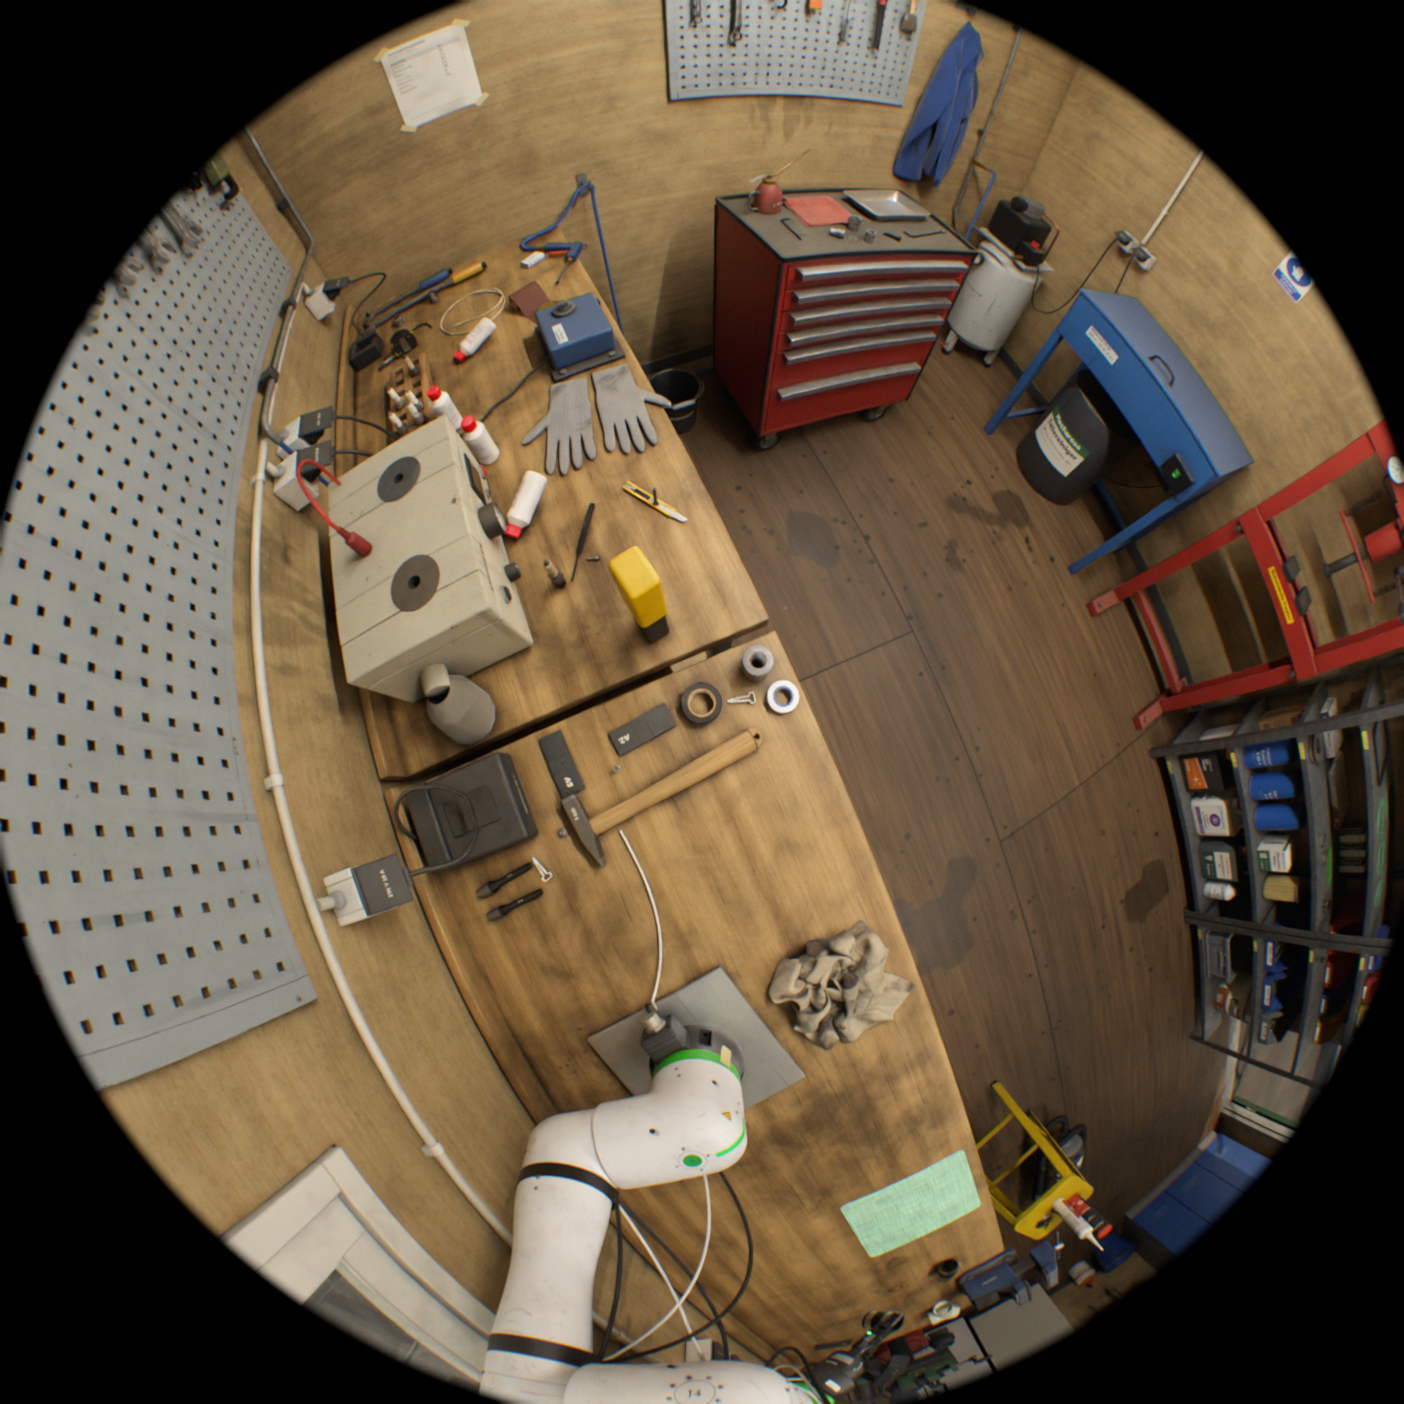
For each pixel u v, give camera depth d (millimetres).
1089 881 1552
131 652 256
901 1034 689
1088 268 1151
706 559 826
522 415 885
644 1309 411
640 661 797
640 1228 589
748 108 778
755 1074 671
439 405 794
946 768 1637
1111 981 1467
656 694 788
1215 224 446
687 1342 377
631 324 1612
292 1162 197
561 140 753
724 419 1872
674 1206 620
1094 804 1606
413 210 769
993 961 1511
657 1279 517
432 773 914
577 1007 701
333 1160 238
